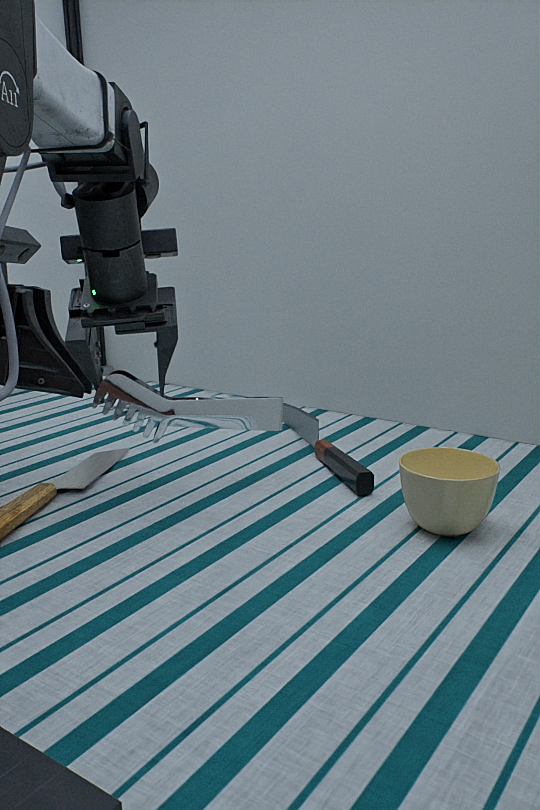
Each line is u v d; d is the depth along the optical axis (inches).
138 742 17.19
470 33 35.55
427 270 39.38
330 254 42.57
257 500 31.26
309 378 45.35
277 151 43.10
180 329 50.67
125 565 25.69
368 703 18.42
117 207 25.87
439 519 26.69
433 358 40.30
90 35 49.44
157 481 33.60
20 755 14.33
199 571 25.19
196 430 41.33
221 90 44.41
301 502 30.99
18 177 21.65
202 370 50.34
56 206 50.97
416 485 26.70
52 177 25.67
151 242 30.94
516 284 36.86
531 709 18.18
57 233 51.35
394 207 39.67
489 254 37.30
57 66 20.14
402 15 37.22
